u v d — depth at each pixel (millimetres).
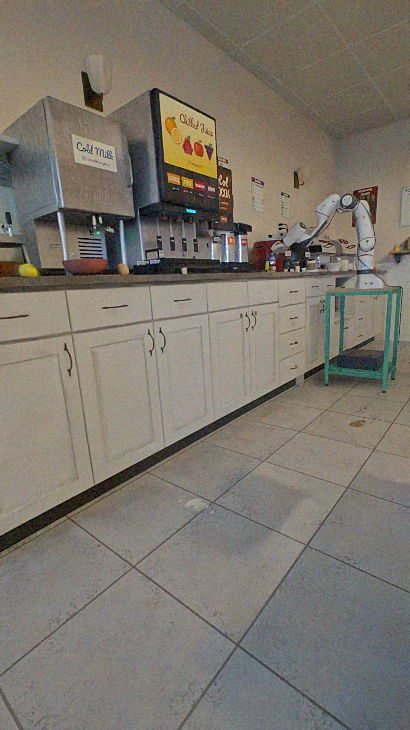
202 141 1696
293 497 1377
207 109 2558
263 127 3142
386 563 1035
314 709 694
